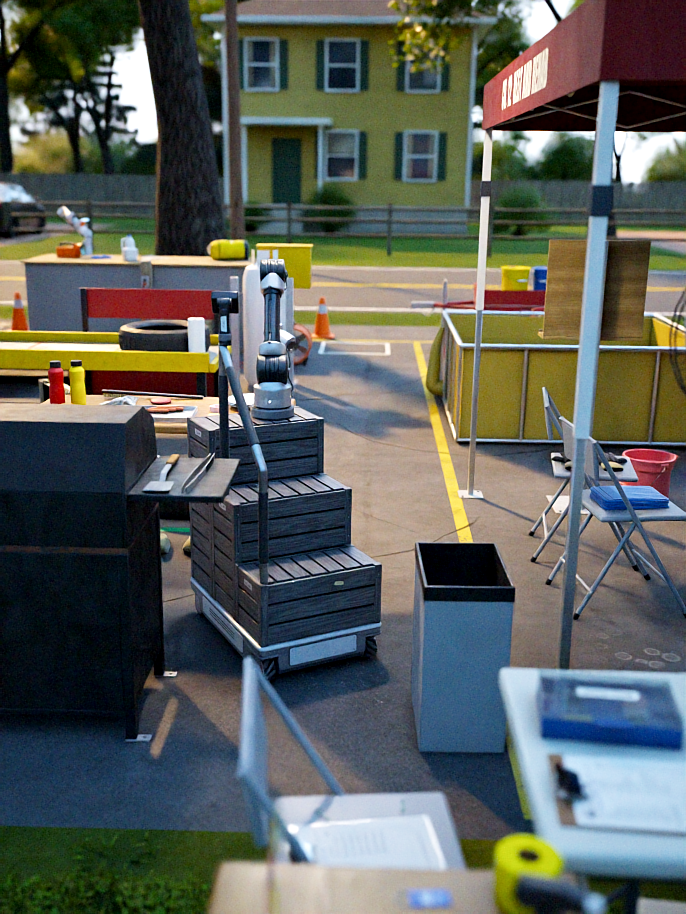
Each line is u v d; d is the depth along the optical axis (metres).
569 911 1.202
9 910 2.591
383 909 1.546
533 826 2.951
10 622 3.260
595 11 2.697
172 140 12.627
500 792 3.109
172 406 4.779
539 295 10.712
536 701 2.163
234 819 2.963
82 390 4.795
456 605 3.183
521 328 8.695
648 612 4.416
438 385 8.471
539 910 1.217
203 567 4.163
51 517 3.160
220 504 3.891
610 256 5.468
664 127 5.463
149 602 3.536
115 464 3.126
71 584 3.218
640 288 5.508
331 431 7.474
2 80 49.505
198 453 4.057
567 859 1.682
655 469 5.821
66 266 10.553
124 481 3.128
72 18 44.950
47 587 3.224
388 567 4.881
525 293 10.711
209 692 3.682
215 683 3.748
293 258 8.847
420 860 2.083
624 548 4.860
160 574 3.693
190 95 12.527
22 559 3.201
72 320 10.703
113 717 3.507
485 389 7.074
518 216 32.239
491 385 7.065
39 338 7.537
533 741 2.010
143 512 3.392
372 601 3.854
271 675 3.723
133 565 3.281
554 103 5.447
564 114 5.461
